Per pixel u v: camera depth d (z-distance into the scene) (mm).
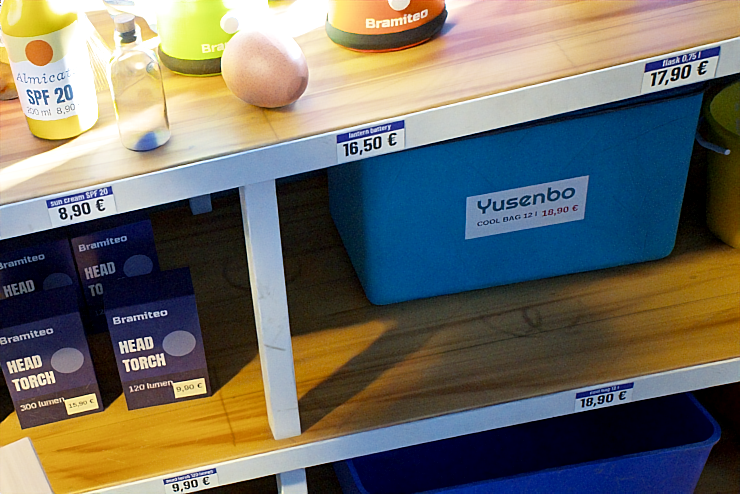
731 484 1210
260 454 935
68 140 809
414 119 750
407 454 1312
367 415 949
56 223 761
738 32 751
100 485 937
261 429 957
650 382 938
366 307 1071
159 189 756
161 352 967
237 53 765
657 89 762
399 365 994
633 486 1097
